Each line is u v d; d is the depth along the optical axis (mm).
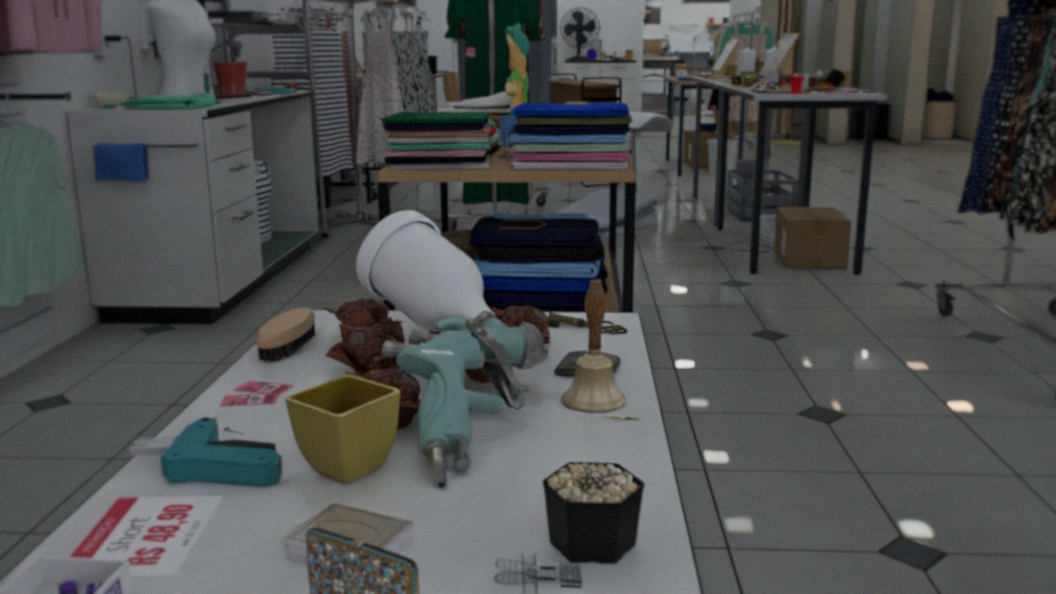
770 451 2581
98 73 3825
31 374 3228
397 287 1249
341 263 4840
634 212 2559
